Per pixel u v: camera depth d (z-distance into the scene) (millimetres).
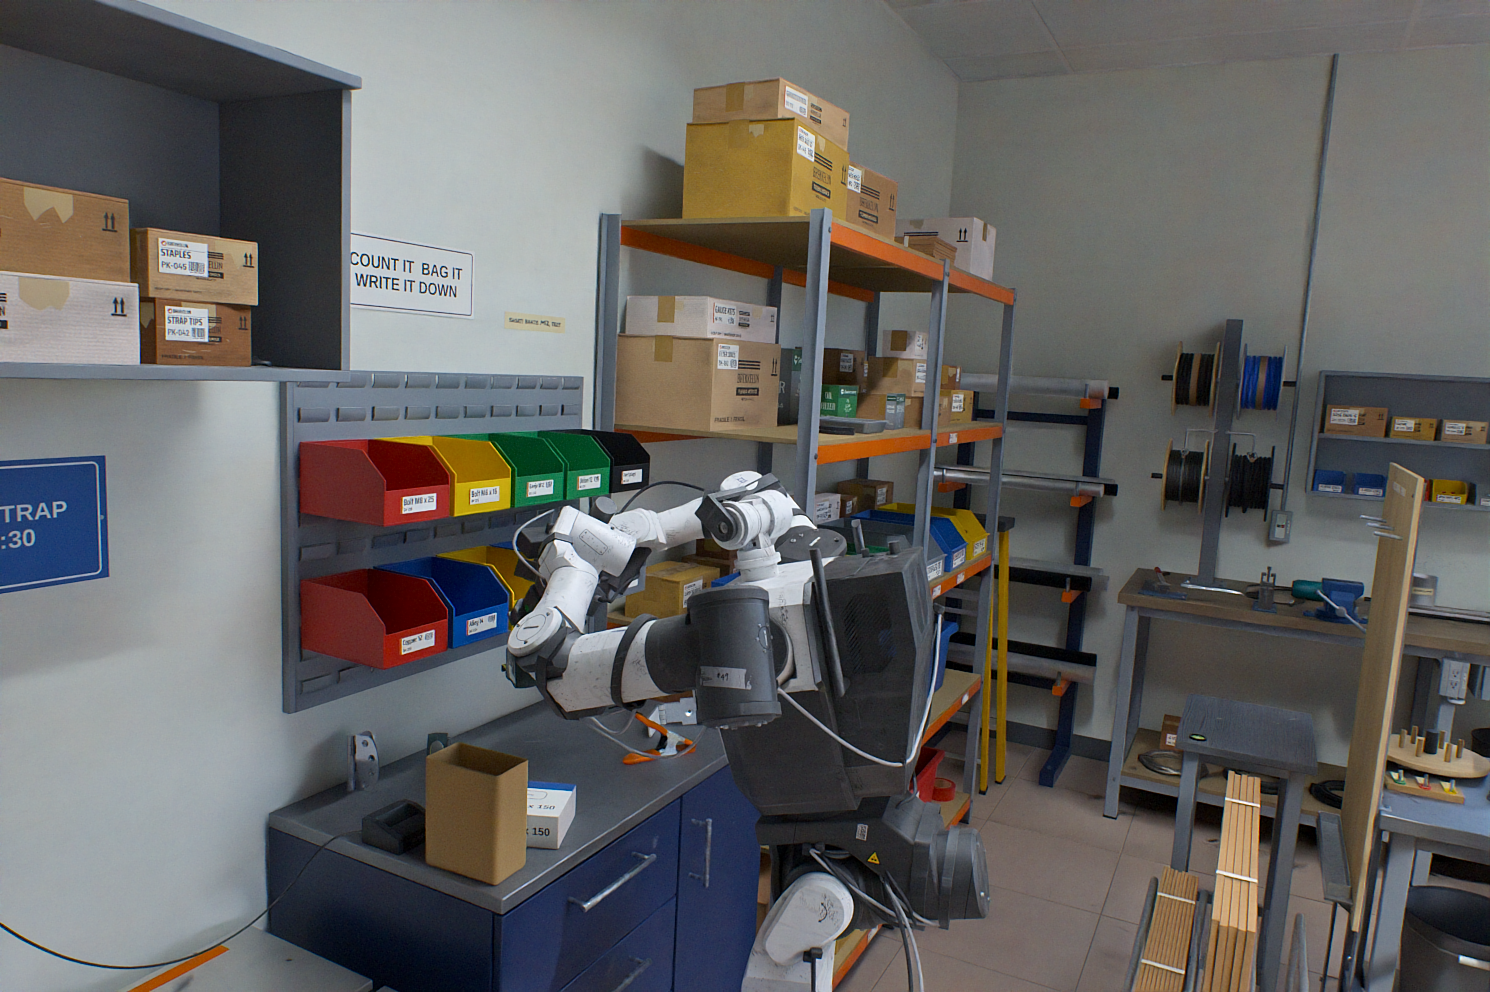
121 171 1319
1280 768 2427
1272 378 3817
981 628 3756
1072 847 3678
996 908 3223
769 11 2911
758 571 1347
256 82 1307
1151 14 3596
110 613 1403
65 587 1345
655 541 1784
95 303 1071
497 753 1537
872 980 2803
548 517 2220
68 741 1369
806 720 1251
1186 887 2359
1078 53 4070
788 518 1387
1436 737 2423
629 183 2392
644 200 2455
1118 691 3885
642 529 1767
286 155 1374
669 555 2742
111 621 1405
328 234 1351
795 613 1229
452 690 2039
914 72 4033
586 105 2217
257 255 1303
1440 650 3389
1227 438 3974
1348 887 2235
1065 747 4526
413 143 1796
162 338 1202
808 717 1222
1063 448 4500
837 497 3293
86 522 1359
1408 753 2429
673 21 2481
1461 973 2289
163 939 1526
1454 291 3782
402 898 1532
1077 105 4336
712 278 2787
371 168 1720
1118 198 4296
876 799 1359
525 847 1527
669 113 2510
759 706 1099
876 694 1243
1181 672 4360
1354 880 2246
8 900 1319
